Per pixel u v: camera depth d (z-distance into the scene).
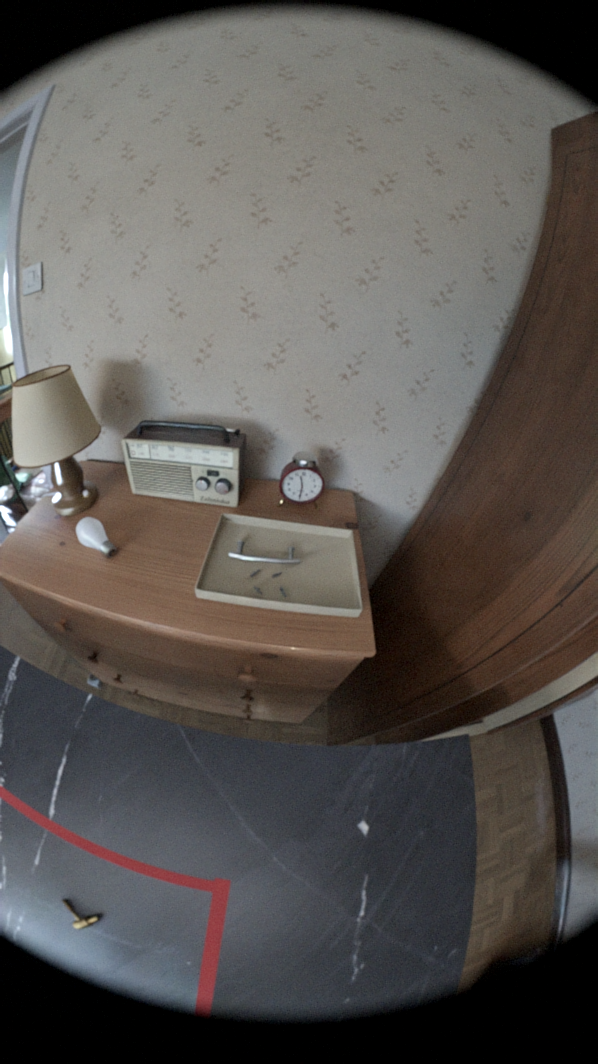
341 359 0.540
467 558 0.483
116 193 0.273
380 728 0.585
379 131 0.188
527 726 0.837
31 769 0.159
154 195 0.296
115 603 0.402
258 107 0.157
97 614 0.407
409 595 0.665
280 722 0.918
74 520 0.524
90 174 0.216
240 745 0.265
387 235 0.358
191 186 0.294
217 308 0.480
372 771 0.248
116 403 0.617
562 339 0.265
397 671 0.612
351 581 0.503
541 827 0.386
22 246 0.293
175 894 0.095
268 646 0.397
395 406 0.596
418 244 0.360
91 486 0.584
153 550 0.501
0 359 2.480
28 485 1.746
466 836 0.156
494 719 0.768
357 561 0.546
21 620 0.972
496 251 0.326
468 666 0.394
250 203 0.331
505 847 0.378
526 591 0.322
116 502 0.587
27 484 1.752
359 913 0.089
